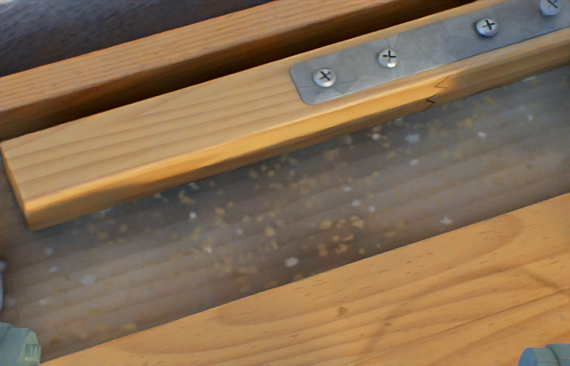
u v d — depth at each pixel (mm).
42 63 688
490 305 585
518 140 655
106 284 613
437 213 641
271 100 582
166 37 600
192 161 585
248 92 581
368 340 574
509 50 601
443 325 580
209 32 603
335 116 597
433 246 588
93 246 616
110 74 592
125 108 573
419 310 580
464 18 600
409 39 594
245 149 598
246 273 622
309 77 584
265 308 572
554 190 651
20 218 616
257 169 635
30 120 609
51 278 610
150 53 597
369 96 588
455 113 655
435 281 584
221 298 618
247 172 634
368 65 589
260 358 566
